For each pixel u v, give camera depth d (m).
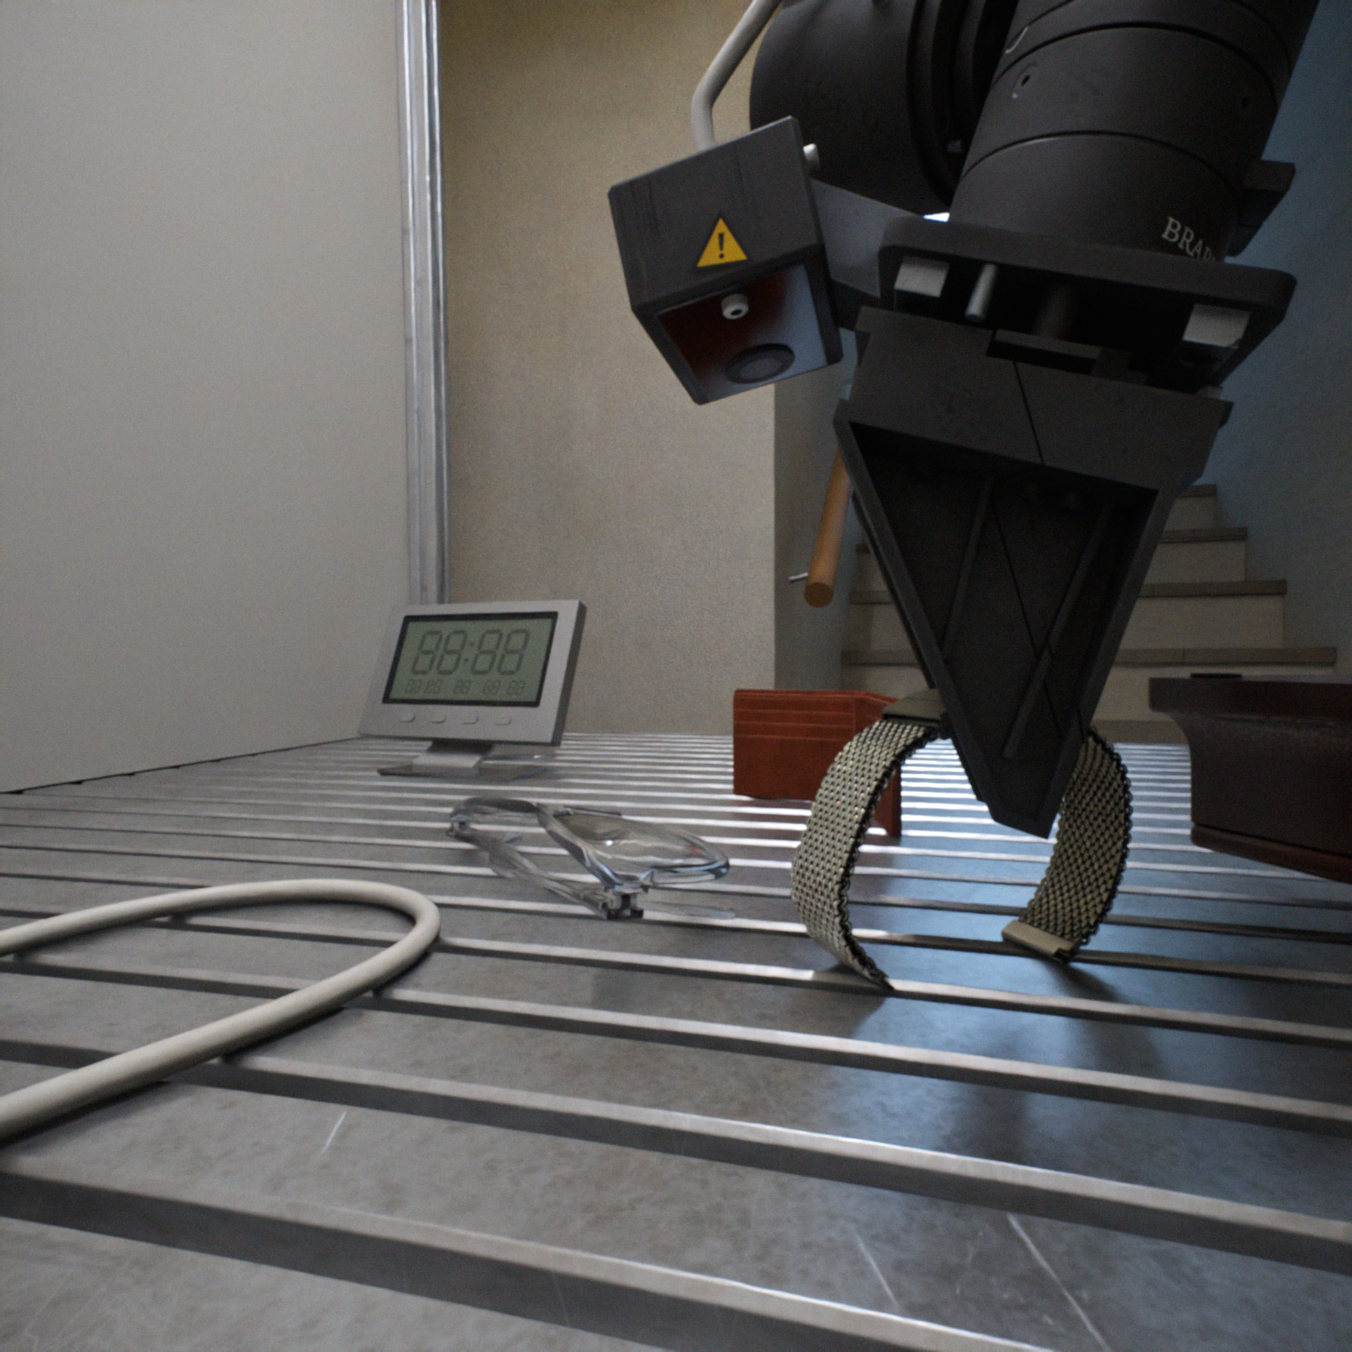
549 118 1.313
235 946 0.222
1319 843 0.212
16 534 0.482
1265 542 2.432
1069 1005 0.185
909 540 0.196
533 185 1.323
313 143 0.713
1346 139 2.036
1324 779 0.211
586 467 1.311
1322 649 2.032
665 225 0.203
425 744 0.707
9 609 0.478
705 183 0.201
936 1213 0.116
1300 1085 0.151
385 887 0.253
